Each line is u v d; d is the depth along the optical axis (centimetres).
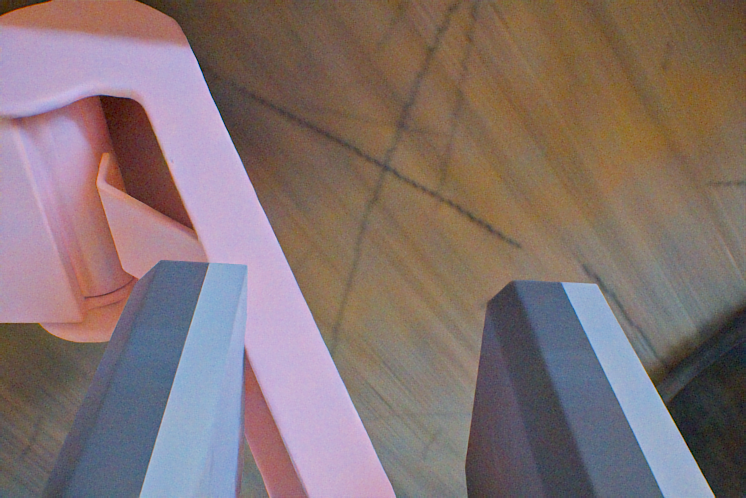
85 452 6.3
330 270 16.7
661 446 6.9
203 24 13.9
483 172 15.2
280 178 15.5
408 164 15.2
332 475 8.5
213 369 7.5
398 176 15.4
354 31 13.8
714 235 15.7
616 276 16.4
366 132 14.9
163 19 13.0
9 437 20.0
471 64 14.1
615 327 8.6
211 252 10.3
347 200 15.7
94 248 14.1
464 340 17.5
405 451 19.5
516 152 15.0
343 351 17.8
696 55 13.7
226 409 7.8
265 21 13.8
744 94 14.1
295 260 16.6
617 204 15.4
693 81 14.0
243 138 15.1
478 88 14.3
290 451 8.7
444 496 20.3
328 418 8.9
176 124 11.7
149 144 14.8
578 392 7.5
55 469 6.5
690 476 6.5
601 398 7.4
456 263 16.4
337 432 8.8
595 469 6.6
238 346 8.8
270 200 15.8
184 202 10.9
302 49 14.1
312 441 8.7
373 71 14.2
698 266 16.1
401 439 19.3
